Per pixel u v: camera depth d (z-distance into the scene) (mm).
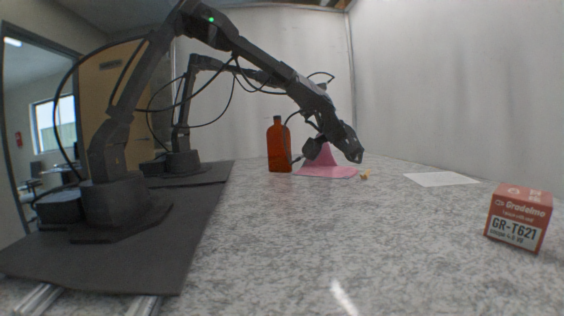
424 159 693
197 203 386
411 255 212
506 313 93
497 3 289
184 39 978
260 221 355
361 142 1191
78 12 1293
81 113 1602
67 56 1386
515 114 325
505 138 361
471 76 442
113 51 1567
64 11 1132
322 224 328
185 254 213
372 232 283
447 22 466
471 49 417
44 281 125
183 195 440
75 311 123
